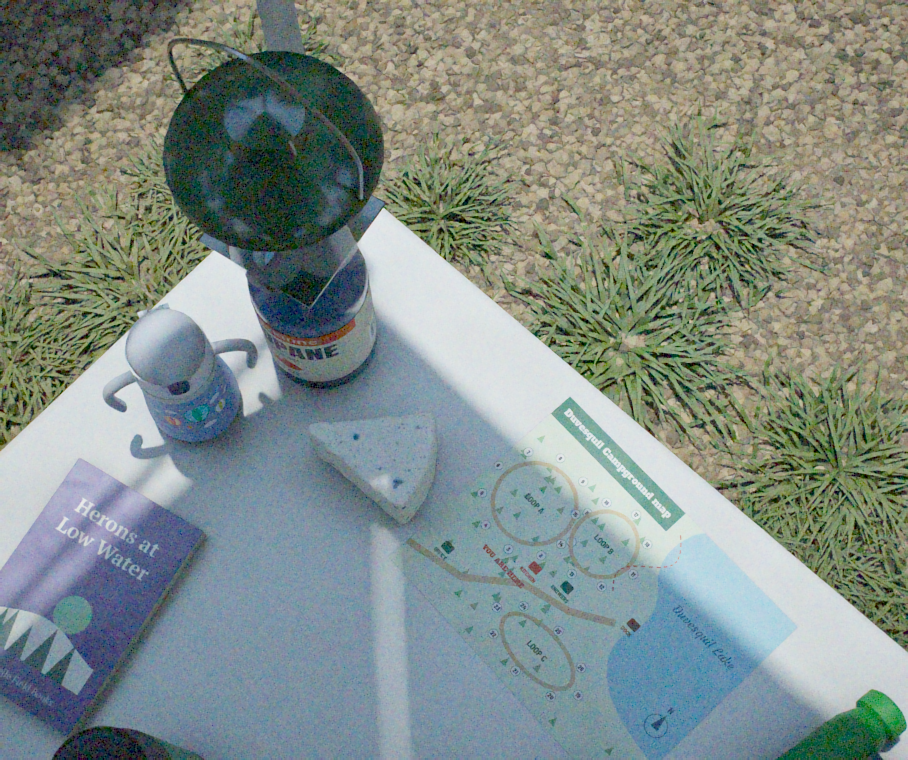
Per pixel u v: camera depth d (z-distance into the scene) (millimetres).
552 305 2103
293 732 1204
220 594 1240
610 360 2092
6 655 1208
